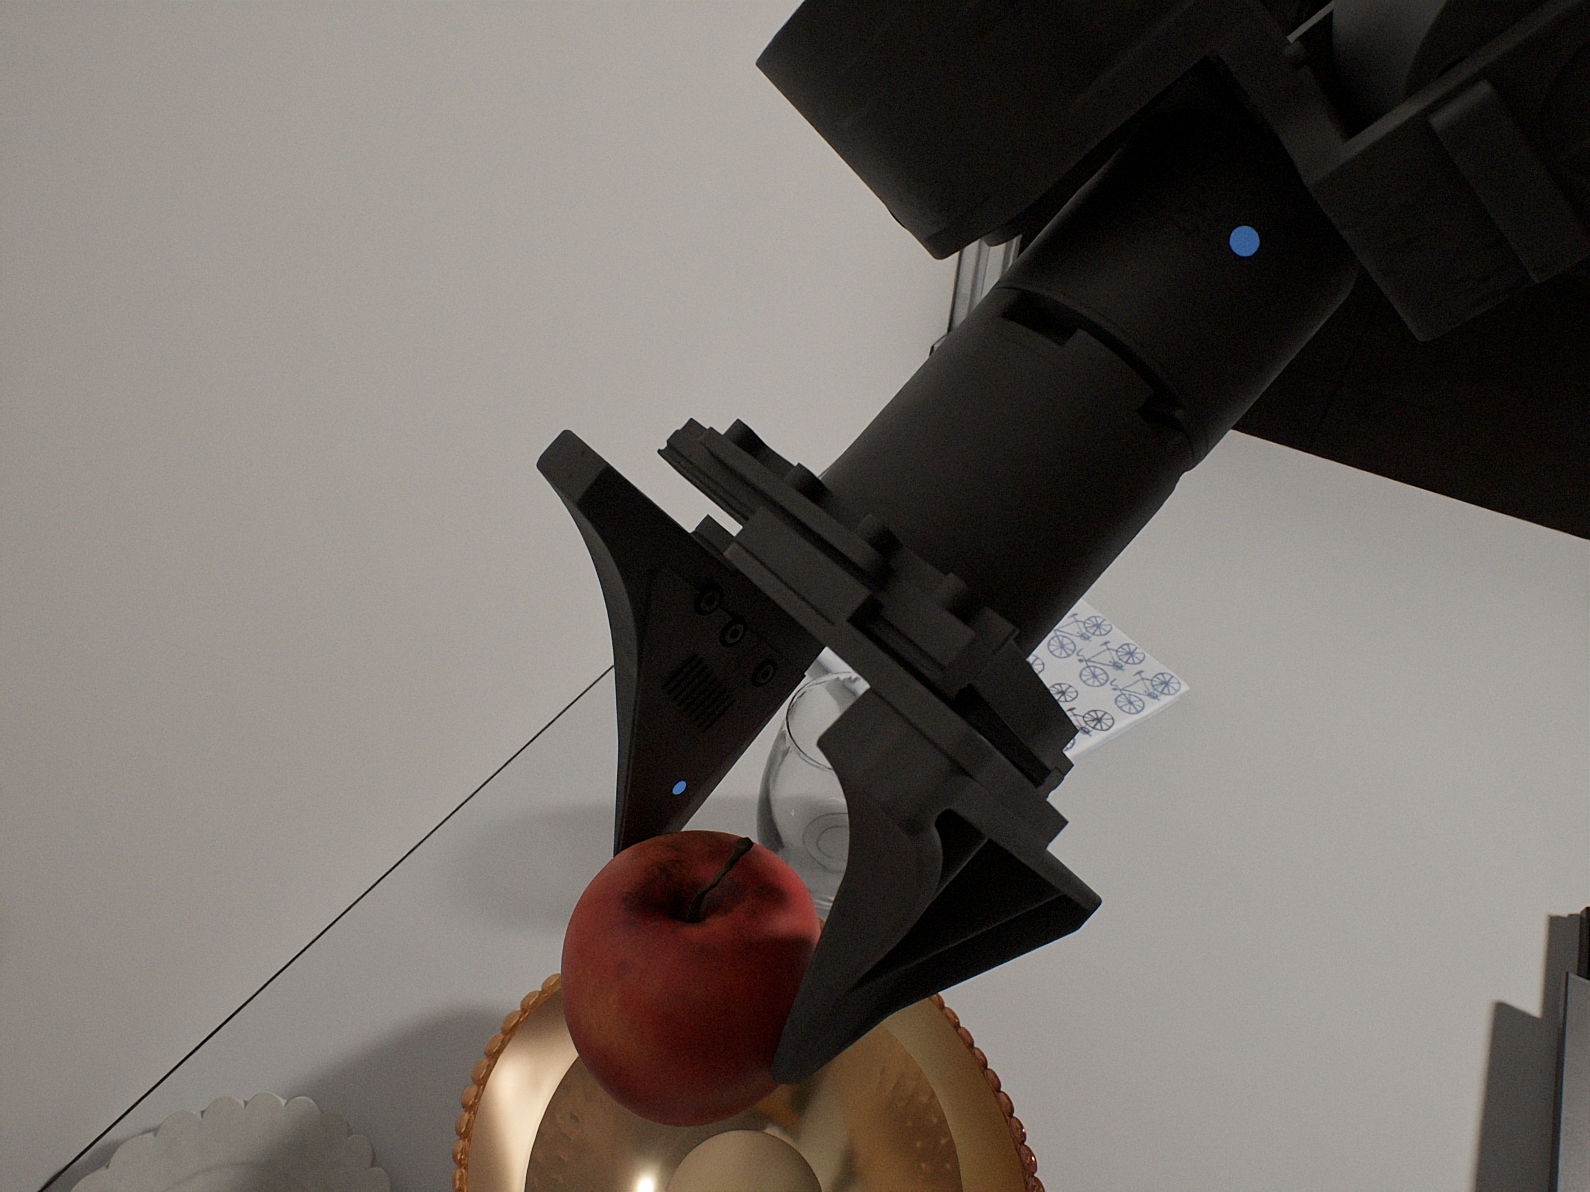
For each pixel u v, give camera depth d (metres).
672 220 0.544
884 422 0.202
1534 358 2.555
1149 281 0.185
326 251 0.376
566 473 0.203
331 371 0.398
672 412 0.616
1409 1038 0.492
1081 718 0.622
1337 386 2.427
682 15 0.488
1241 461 0.868
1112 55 0.171
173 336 0.339
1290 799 0.599
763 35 0.548
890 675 0.148
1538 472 2.166
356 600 0.456
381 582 0.465
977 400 0.189
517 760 0.612
